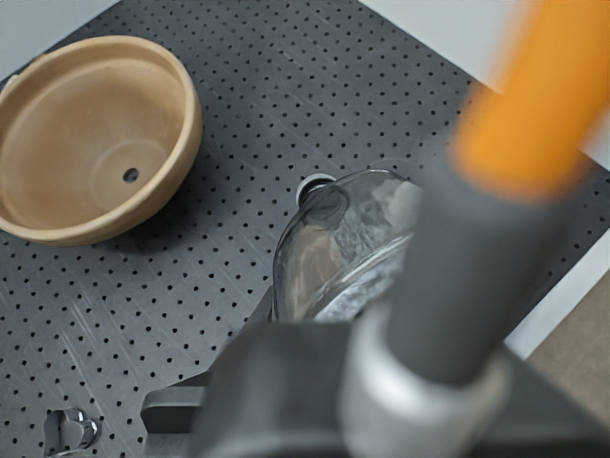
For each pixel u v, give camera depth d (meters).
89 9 0.688
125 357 0.468
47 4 0.638
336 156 0.534
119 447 0.431
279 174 0.534
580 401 1.166
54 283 0.515
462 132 0.524
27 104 0.502
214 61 0.625
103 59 0.512
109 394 0.454
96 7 0.693
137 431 0.435
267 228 0.507
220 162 0.553
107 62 0.515
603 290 1.273
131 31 0.676
